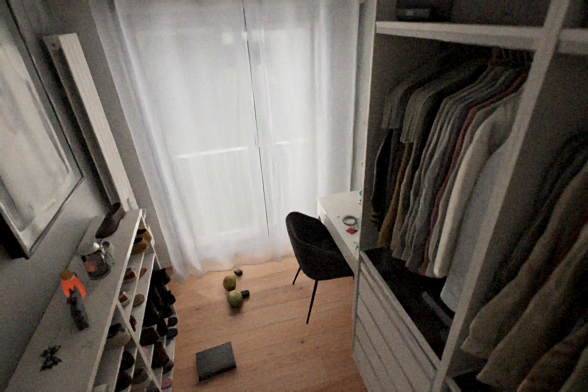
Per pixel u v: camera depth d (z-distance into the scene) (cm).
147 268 215.4
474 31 78.9
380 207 158.3
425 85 117.7
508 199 79.3
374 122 143.3
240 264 320.9
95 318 135.8
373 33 125.0
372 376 196.2
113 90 235.5
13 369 117.3
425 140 117.6
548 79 64.8
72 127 199.4
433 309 138.8
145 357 173.3
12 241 123.0
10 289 122.9
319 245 266.6
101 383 132.5
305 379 218.6
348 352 234.4
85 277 157.7
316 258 222.1
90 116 199.3
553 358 73.5
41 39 180.3
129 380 146.4
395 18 123.8
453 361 113.7
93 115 204.7
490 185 86.8
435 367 127.9
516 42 69.2
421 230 123.0
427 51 133.7
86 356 120.7
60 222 166.5
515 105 86.4
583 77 66.8
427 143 114.9
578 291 75.1
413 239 127.9
